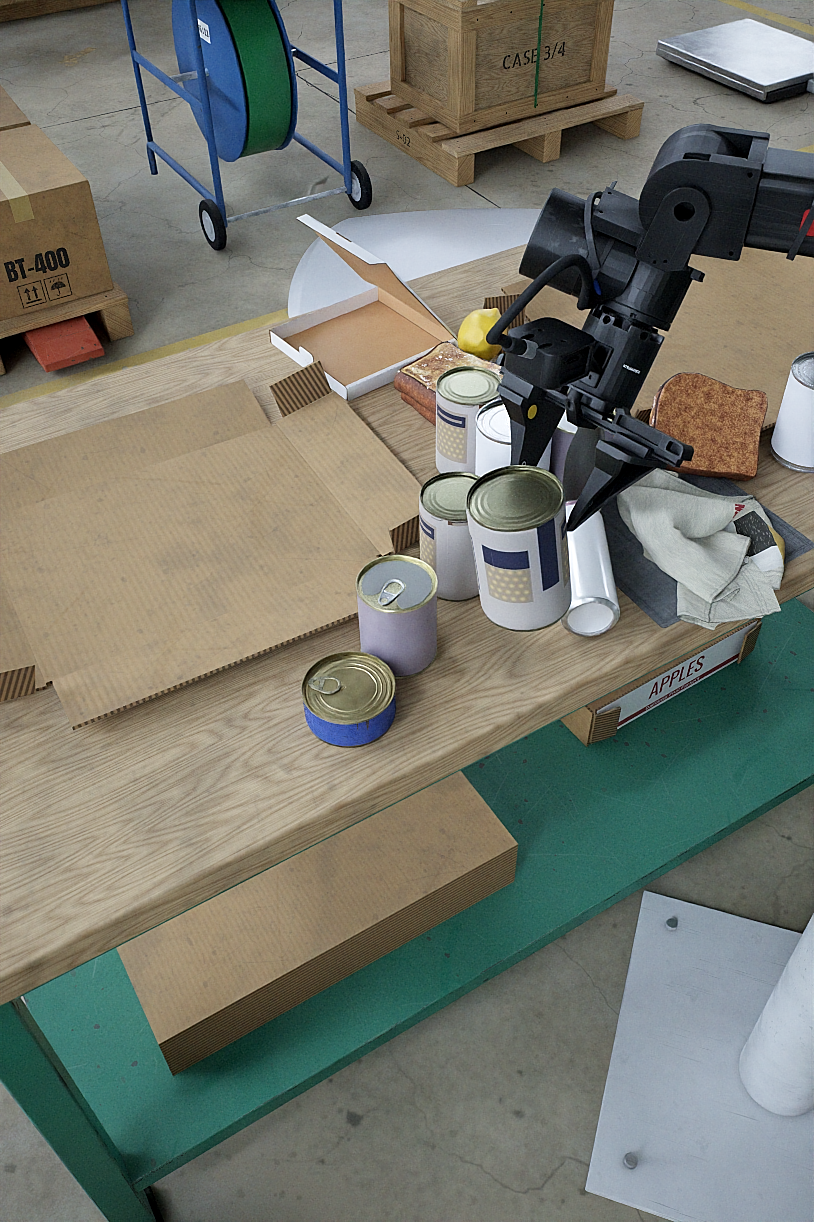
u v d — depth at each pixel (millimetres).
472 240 3025
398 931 1428
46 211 2645
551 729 1720
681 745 1693
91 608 1066
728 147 673
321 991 1417
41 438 1278
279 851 893
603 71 3716
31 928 825
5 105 3016
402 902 1397
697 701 1756
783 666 1806
